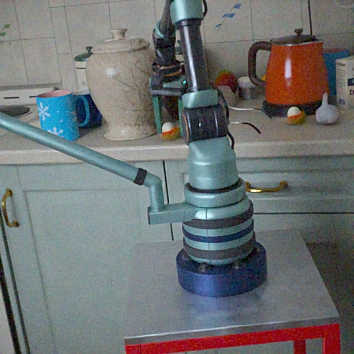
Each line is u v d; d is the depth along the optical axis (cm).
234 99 192.7
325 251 164.0
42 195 177.8
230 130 167.0
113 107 164.3
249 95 197.9
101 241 177.7
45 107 169.3
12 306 190.4
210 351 181.2
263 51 207.6
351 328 168.9
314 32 202.1
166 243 148.5
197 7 122.1
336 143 150.2
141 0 211.2
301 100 172.2
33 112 216.6
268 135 159.1
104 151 164.5
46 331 192.2
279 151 154.0
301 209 161.2
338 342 114.6
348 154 150.5
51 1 218.3
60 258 182.7
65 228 179.0
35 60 226.7
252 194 163.8
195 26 122.7
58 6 218.3
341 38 200.8
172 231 172.9
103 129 181.8
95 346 190.0
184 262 128.1
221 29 208.3
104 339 188.4
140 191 169.8
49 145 118.3
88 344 190.4
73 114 172.6
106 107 165.3
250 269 123.0
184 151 159.5
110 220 174.9
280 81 172.8
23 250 184.5
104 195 173.4
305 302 118.2
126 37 167.7
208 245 122.5
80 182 173.1
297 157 157.1
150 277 133.6
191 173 122.2
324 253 164.2
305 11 200.6
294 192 161.0
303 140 152.4
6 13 223.4
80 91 188.3
